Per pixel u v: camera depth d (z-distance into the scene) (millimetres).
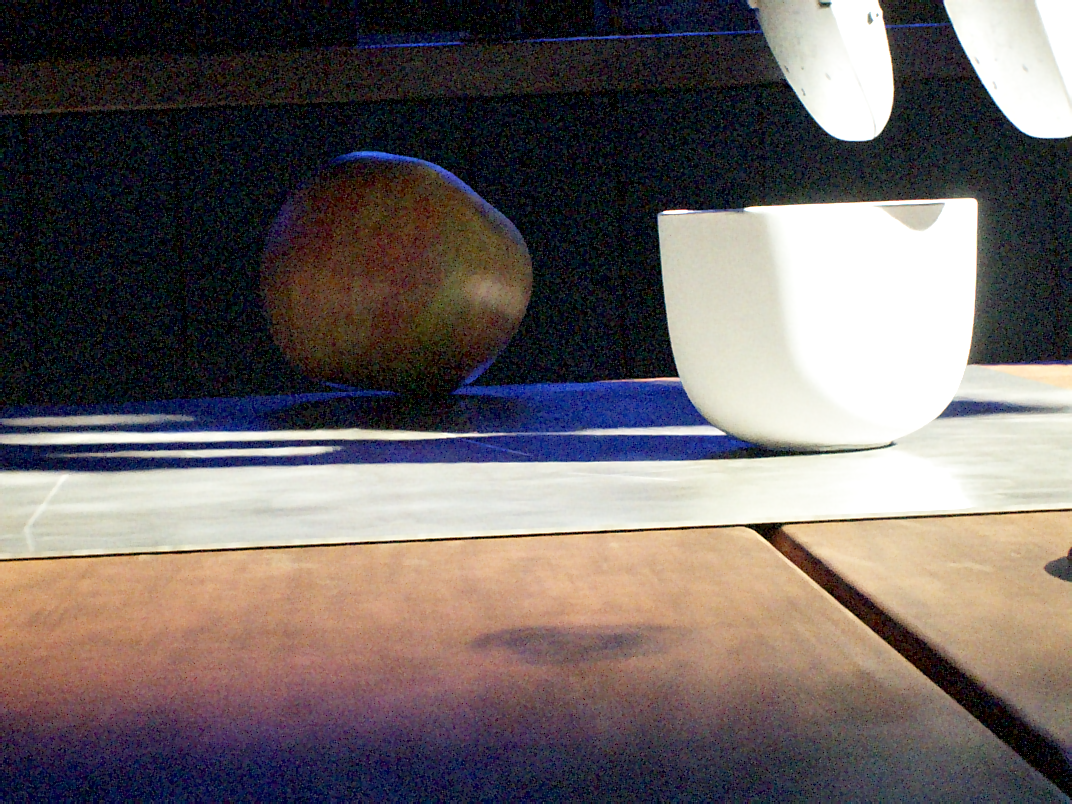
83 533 496
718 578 415
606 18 3813
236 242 1953
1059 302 1985
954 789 264
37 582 443
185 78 1938
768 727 298
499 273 792
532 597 403
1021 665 330
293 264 794
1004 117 1974
